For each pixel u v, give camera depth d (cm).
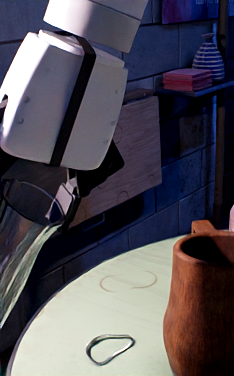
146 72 228.6
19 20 171.6
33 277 198.6
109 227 228.7
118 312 81.4
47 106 45.0
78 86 44.3
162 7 226.0
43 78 44.0
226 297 56.9
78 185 51.0
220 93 265.4
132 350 72.6
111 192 207.4
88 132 47.8
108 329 77.4
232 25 278.3
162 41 233.3
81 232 215.1
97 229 223.3
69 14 42.7
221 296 57.1
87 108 46.6
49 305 83.9
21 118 44.9
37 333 77.0
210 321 58.1
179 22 241.2
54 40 43.6
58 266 209.0
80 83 44.2
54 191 183.5
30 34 44.9
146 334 75.9
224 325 57.8
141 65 225.0
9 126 44.8
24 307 197.9
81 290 87.7
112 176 206.4
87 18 42.4
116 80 46.9
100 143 49.1
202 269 57.1
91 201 199.2
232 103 293.6
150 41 226.7
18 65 45.0
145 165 221.9
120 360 70.8
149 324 78.1
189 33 248.4
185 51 248.6
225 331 57.9
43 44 43.4
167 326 63.0
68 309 82.6
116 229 232.9
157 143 226.2
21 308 196.8
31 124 45.2
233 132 300.8
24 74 44.0
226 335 58.0
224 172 301.6
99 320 79.6
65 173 186.3
